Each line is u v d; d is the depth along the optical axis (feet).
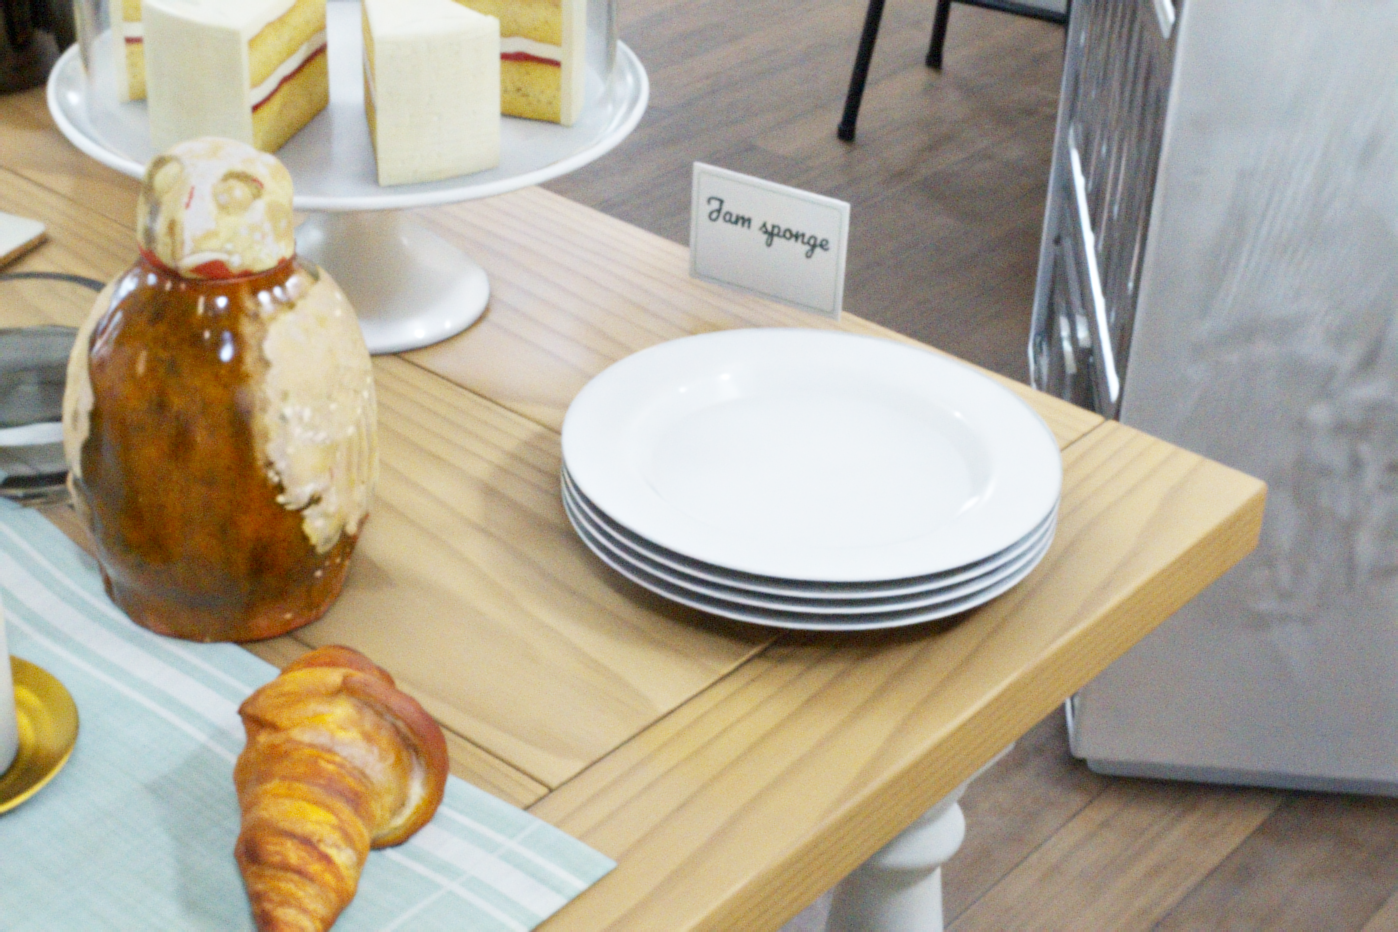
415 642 3.113
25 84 4.600
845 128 10.832
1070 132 8.262
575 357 3.795
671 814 2.835
